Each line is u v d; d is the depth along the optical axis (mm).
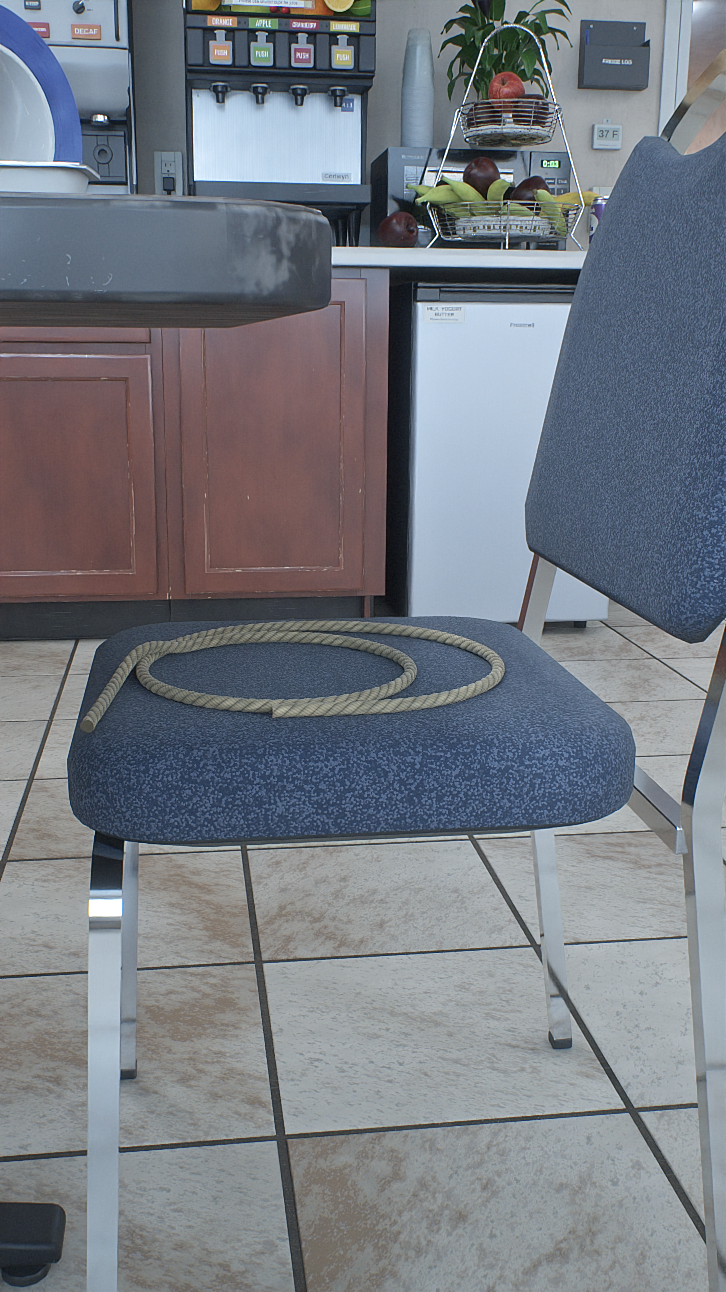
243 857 1761
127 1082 1223
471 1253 997
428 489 2954
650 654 2926
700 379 792
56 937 1518
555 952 1258
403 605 3116
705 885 794
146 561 2920
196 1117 1168
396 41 3271
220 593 2983
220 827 765
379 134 3320
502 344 2896
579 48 3335
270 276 395
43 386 2803
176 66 3213
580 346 1038
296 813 769
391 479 3247
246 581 2964
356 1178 1085
